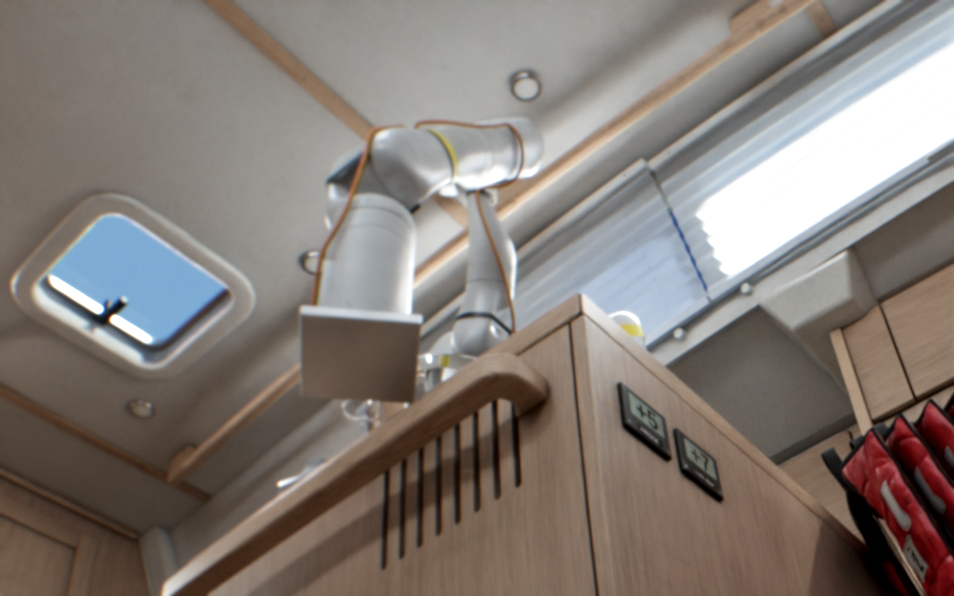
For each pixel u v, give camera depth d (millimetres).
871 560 1433
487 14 1701
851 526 2035
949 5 1845
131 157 1686
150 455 2283
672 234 2016
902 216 1889
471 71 1781
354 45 1668
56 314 1880
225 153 1749
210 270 1927
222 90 1649
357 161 1035
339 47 1662
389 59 1711
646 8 1781
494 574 837
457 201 1999
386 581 903
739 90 1976
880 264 1946
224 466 2388
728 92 1973
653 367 1035
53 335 1927
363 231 968
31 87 1510
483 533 866
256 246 1932
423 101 1800
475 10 1688
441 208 2001
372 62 1705
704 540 957
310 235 1954
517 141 1393
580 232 2089
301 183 1854
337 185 1040
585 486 836
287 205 1882
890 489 1183
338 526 979
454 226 2046
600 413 878
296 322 2115
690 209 2002
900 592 1367
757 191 1948
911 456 1185
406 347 927
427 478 941
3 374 1956
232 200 1832
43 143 1598
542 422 895
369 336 903
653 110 1961
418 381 1189
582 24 1771
